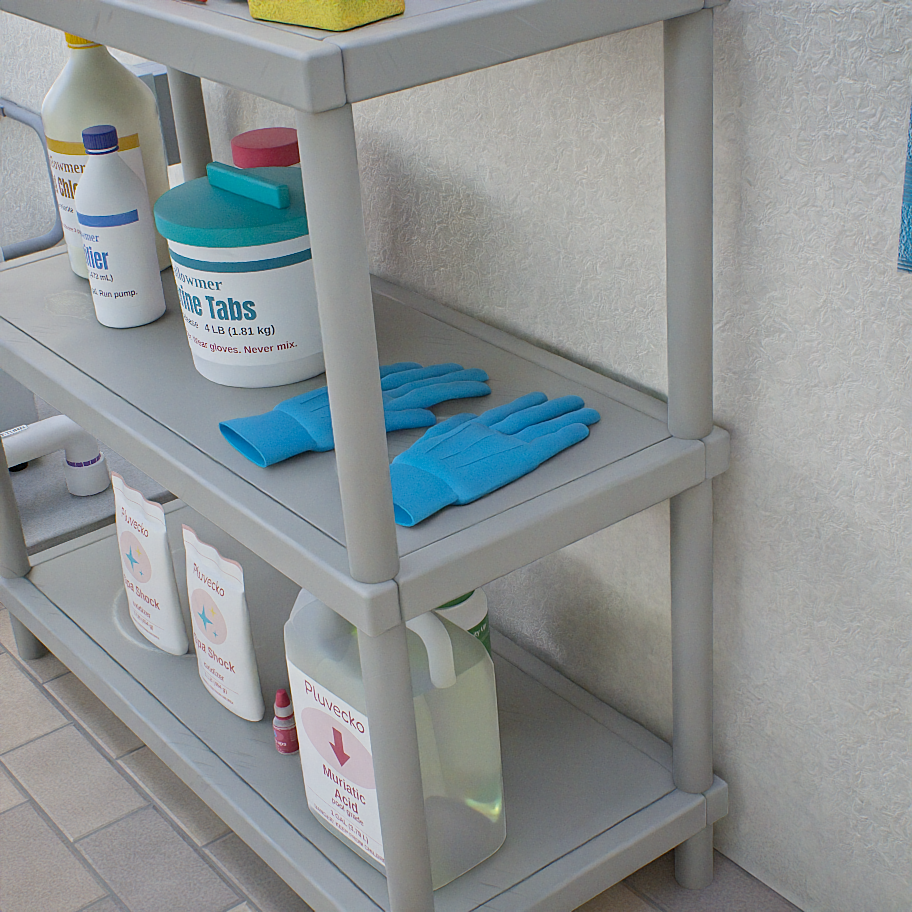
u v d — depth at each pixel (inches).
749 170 51.54
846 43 46.78
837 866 59.82
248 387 60.96
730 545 58.55
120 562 79.97
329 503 52.66
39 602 77.16
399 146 67.15
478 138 62.56
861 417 51.23
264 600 75.93
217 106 78.75
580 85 56.72
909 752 54.64
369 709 50.55
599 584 66.12
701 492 55.70
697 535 56.44
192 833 68.91
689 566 57.03
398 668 49.66
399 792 51.66
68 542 82.05
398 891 53.63
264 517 52.10
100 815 70.39
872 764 56.35
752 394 54.93
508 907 56.99
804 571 55.82
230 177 60.42
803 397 53.01
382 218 70.09
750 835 63.54
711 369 54.01
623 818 60.72
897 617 52.94
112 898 65.75
